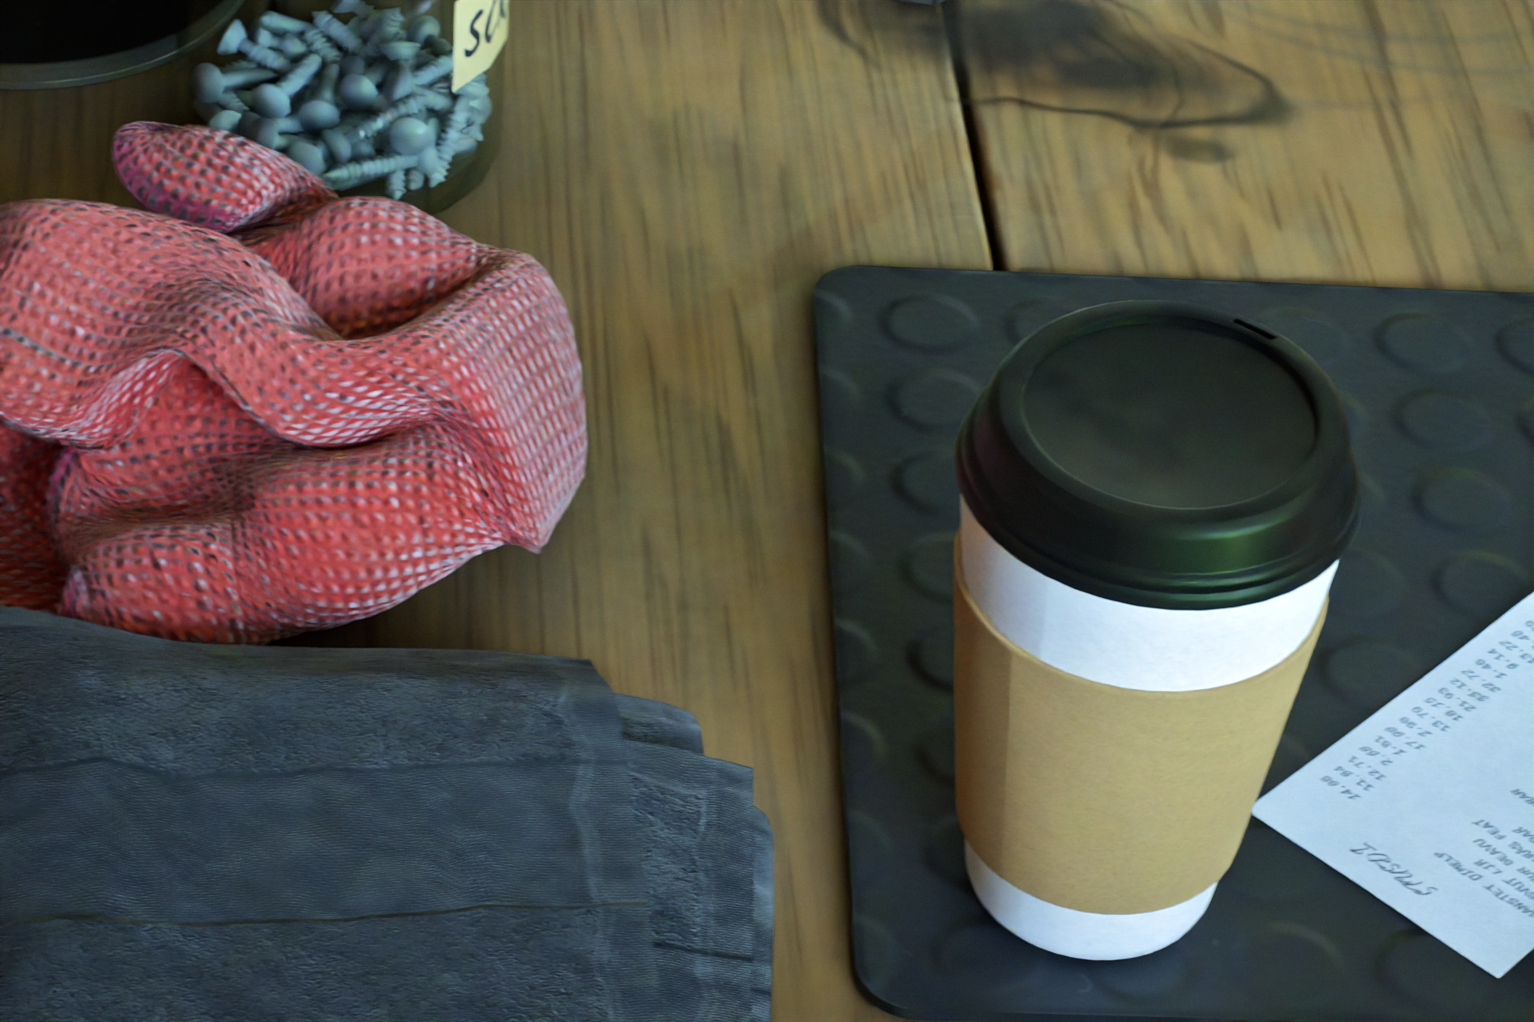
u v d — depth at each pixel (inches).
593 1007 25.10
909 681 30.28
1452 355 33.91
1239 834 27.80
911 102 36.40
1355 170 36.13
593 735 27.01
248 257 30.05
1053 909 27.78
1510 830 29.52
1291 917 28.70
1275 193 35.76
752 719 30.04
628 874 26.04
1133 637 25.72
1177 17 37.83
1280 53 37.49
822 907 28.61
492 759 26.71
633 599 30.96
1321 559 25.81
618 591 31.02
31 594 30.22
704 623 30.81
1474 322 34.29
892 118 36.19
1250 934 28.54
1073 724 26.36
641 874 26.05
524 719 27.05
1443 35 37.95
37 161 34.68
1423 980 28.33
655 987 25.27
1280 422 26.18
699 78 36.43
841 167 35.54
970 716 27.20
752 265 34.34
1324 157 36.25
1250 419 26.19
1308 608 26.19
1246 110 36.73
